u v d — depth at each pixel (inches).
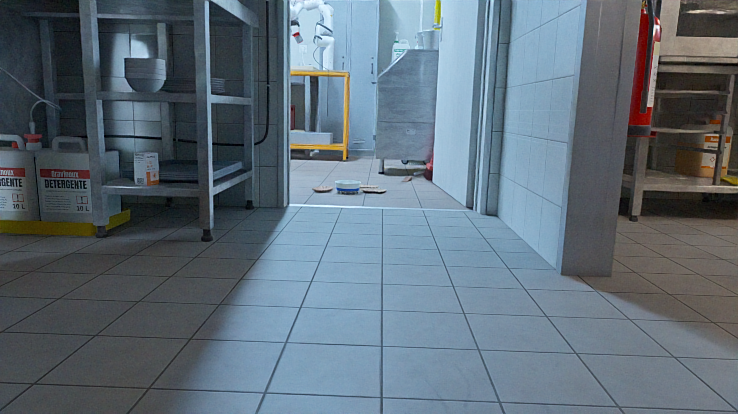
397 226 88.39
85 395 34.76
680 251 77.18
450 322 48.61
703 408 35.36
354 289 56.78
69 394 34.82
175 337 43.81
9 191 77.11
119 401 34.17
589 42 59.35
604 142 61.30
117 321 46.67
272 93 98.04
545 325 48.55
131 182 77.96
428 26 228.93
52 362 39.02
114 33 96.85
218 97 76.44
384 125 155.41
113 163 81.28
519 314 51.04
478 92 102.96
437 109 138.03
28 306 49.48
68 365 38.64
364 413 33.63
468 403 35.13
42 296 52.11
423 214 99.38
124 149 100.54
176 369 38.52
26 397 34.32
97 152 73.02
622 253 75.09
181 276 59.41
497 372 39.46
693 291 59.38
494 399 35.72
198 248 71.24
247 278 59.39
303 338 44.32
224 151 100.14
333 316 49.22
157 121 99.46
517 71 88.32
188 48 96.99
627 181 100.40
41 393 34.84
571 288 59.19
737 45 89.95
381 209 103.17
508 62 94.93
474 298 55.09
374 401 35.05
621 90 60.17
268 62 96.47
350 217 94.65
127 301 51.45
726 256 75.10
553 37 70.01
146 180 74.55
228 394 35.38
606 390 37.32
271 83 97.73
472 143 104.66
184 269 61.97
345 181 124.34
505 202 93.76
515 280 61.46
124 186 74.03
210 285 56.72
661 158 125.59
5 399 34.02
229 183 83.43
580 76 60.01
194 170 85.94
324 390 36.23
